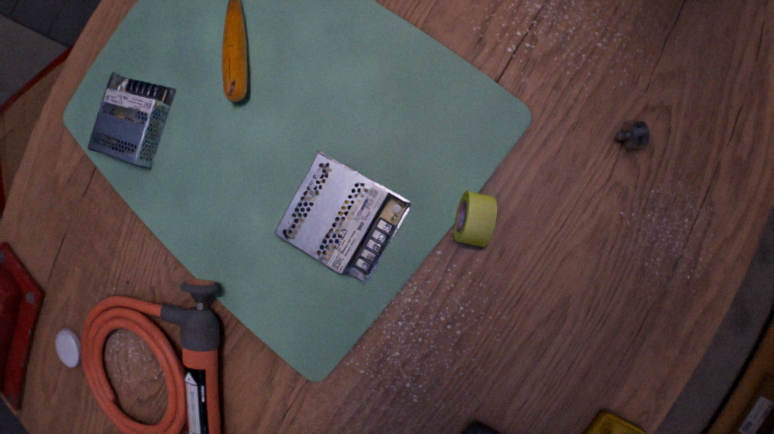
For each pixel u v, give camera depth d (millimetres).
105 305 414
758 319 1123
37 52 1104
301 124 413
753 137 362
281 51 419
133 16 447
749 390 1032
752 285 1135
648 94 379
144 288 429
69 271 444
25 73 1098
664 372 364
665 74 378
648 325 369
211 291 383
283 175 412
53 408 443
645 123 356
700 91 372
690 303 364
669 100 376
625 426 362
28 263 455
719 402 1124
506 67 397
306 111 413
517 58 396
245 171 417
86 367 422
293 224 392
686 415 1140
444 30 405
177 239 422
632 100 381
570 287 381
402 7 411
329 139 409
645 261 373
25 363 443
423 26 408
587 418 371
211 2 433
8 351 442
